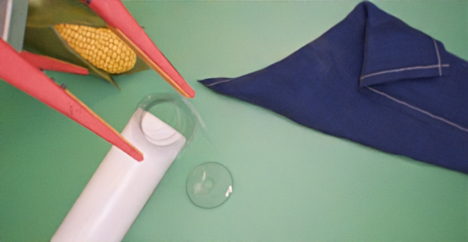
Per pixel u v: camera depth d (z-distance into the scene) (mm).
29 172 736
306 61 718
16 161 737
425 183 731
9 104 742
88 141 738
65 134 739
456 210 729
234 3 749
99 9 381
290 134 737
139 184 686
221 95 741
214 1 749
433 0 748
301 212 730
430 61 726
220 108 740
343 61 733
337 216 729
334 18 747
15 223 731
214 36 746
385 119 730
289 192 732
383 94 736
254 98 717
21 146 738
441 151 723
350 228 728
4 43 362
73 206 697
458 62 730
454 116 733
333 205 730
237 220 730
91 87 743
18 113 741
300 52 722
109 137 401
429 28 745
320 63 722
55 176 735
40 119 740
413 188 731
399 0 748
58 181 735
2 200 734
